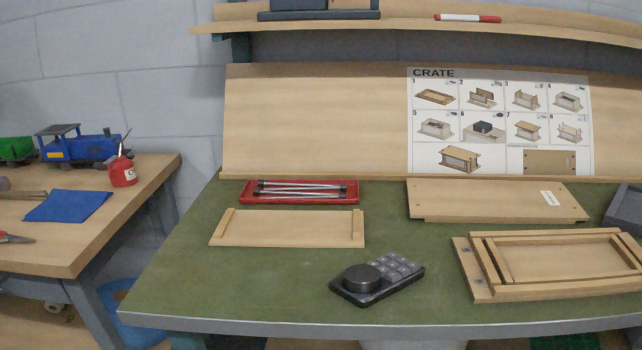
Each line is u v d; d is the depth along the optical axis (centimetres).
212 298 62.6
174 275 67.9
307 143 102.5
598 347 114.6
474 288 61.3
